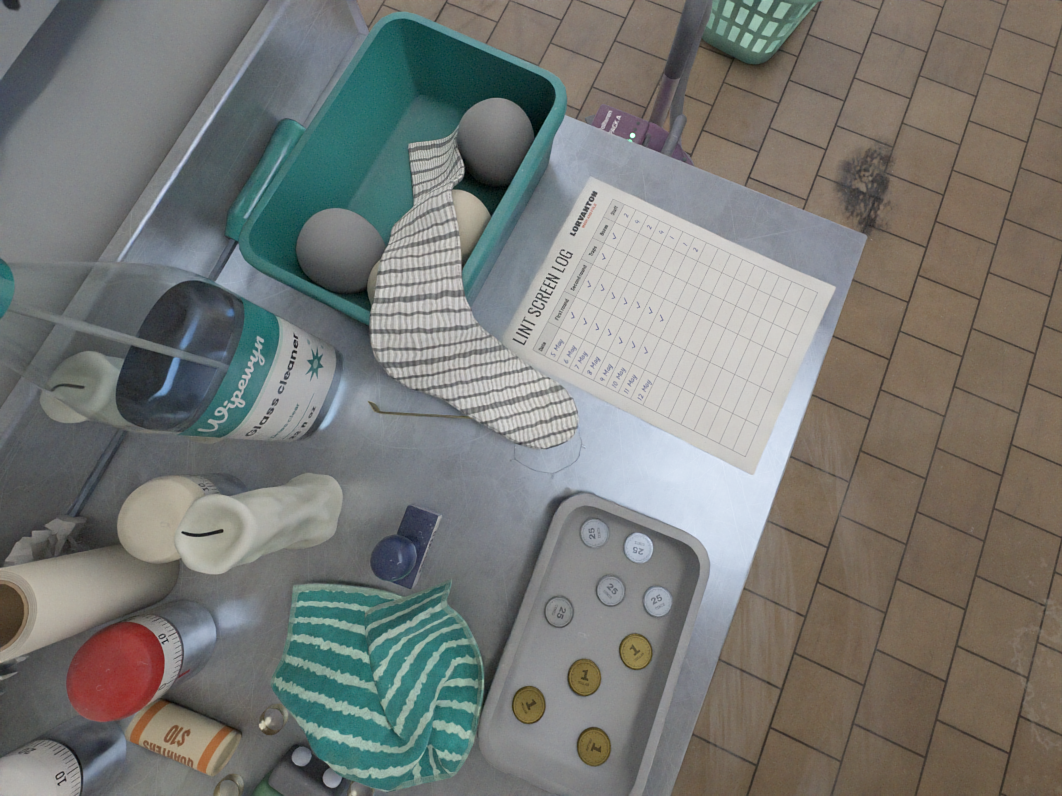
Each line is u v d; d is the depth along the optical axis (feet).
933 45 4.864
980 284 4.407
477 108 1.137
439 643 1.105
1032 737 3.741
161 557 0.974
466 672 1.101
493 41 4.860
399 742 1.004
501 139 1.136
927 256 4.455
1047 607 3.911
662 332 1.256
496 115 1.121
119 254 1.034
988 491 4.075
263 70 1.169
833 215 4.527
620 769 1.056
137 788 1.069
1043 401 4.214
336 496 1.154
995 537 4.008
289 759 1.023
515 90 1.195
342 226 1.081
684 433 1.209
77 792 0.960
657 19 4.912
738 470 1.197
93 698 0.917
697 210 1.323
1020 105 4.742
